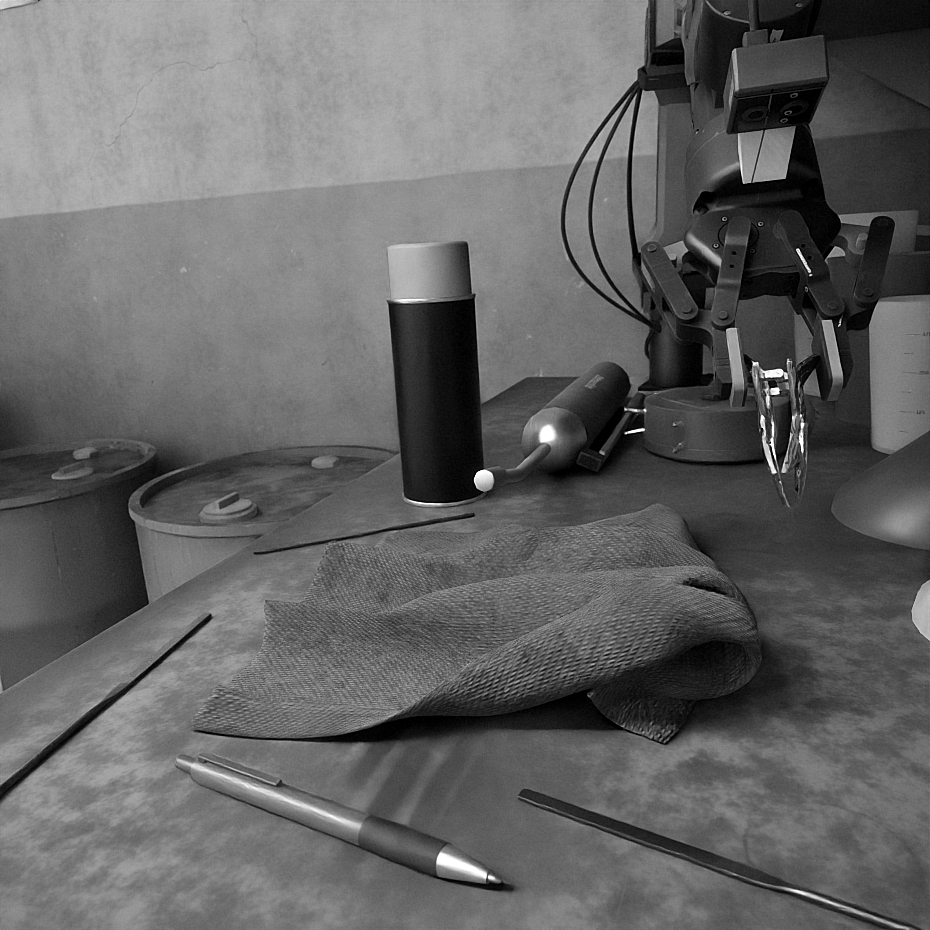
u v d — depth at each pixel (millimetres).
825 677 350
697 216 459
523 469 591
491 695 316
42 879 260
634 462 711
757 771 291
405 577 446
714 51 447
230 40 1278
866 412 791
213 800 294
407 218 1257
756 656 309
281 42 1250
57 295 1529
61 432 1617
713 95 480
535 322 1231
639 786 287
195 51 1303
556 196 1172
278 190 1318
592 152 1139
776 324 1117
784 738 309
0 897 254
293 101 1269
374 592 452
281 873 257
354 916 238
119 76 1362
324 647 393
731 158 443
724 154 447
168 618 450
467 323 596
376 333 1326
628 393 939
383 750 317
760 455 682
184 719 348
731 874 243
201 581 500
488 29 1143
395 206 1258
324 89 1247
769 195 451
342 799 290
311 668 380
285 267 1351
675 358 959
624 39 1088
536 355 1244
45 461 1416
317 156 1280
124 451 1457
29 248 1522
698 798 279
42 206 1486
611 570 395
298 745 324
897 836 256
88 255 1480
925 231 1029
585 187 1155
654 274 445
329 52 1229
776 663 364
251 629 430
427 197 1237
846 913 227
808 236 430
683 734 316
